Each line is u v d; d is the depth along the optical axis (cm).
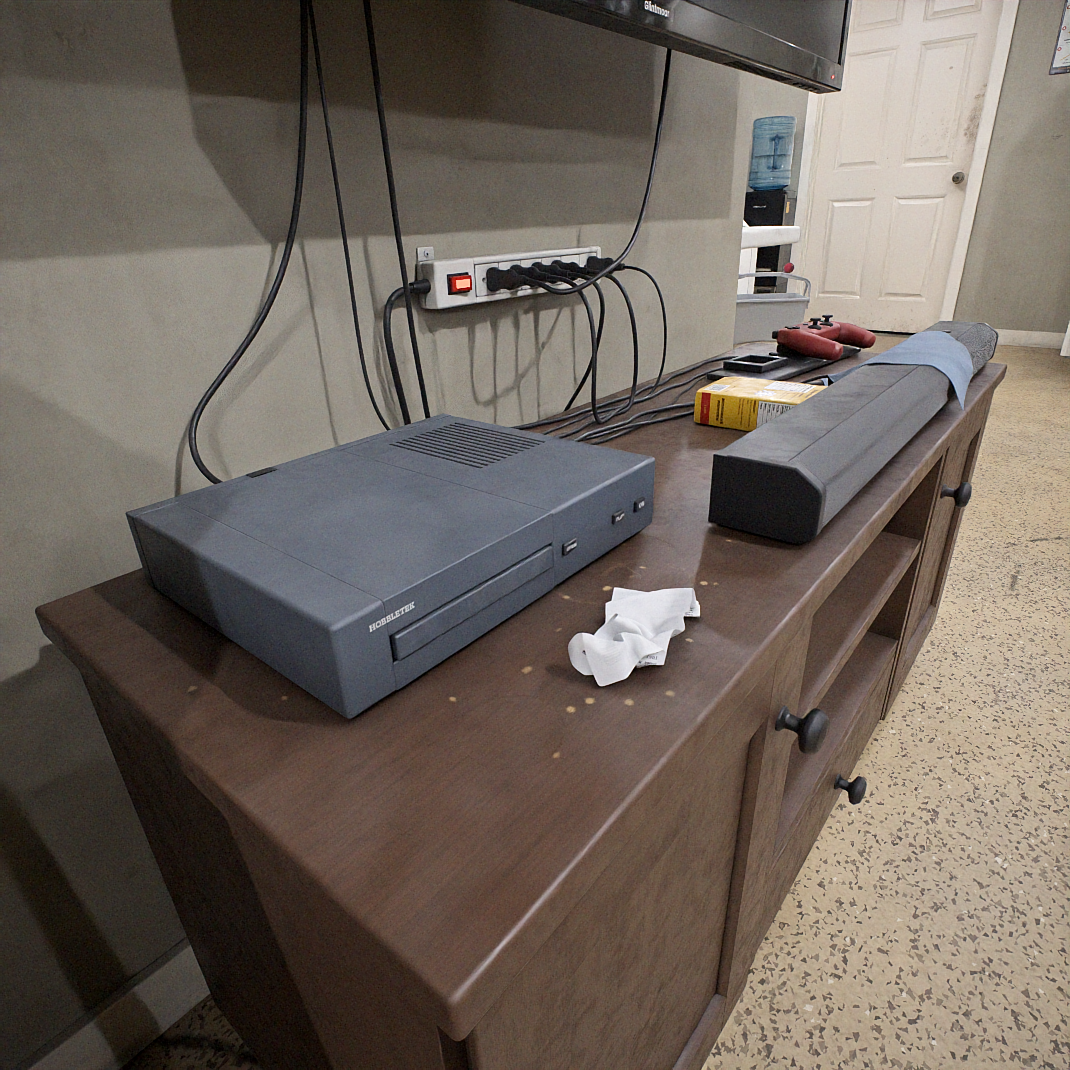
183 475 60.6
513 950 24.2
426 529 41.4
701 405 79.9
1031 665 124.1
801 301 377.7
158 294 55.3
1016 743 106.4
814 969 75.9
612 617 39.5
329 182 64.3
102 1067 67.4
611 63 91.1
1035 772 100.8
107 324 53.0
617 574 48.1
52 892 60.6
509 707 35.5
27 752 56.2
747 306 381.4
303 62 55.8
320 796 30.4
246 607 37.5
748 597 44.6
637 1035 45.2
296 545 40.0
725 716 36.7
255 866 36.8
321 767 32.0
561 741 33.0
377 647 34.3
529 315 91.0
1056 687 118.2
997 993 72.7
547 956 28.5
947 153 394.4
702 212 119.4
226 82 55.2
